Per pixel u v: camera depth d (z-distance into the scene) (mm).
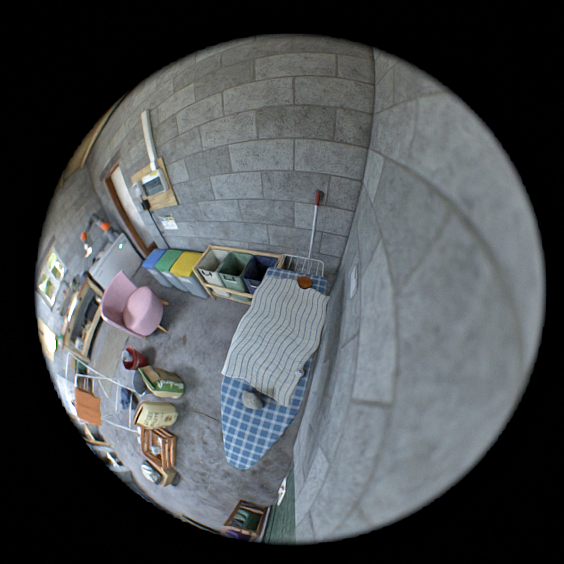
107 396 797
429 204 176
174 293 1922
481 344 63
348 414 329
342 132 536
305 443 633
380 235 437
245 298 1662
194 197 1097
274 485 658
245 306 1815
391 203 349
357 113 407
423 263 201
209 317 1727
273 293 879
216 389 1269
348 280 857
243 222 1255
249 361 669
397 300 279
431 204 170
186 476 527
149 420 656
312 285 908
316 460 351
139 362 1155
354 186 795
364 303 500
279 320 787
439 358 122
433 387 112
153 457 486
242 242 1457
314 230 1053
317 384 1000
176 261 1540
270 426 499
